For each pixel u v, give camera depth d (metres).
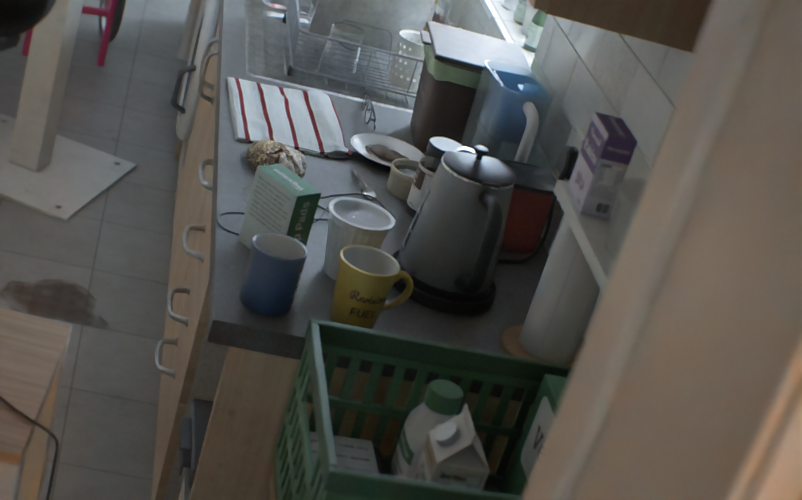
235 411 2.057
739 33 0.730
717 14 0.790
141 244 4.094
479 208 2.152
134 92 5.124
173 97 4.044
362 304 2.026
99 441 3.185
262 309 2.026
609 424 0.825
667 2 1.835
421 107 2.778
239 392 2.043
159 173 4.562
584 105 2.492
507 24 3.218
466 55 2.713
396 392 1.974
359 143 2.701
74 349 3.497
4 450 1.697
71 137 4.621
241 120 2.659
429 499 1.637
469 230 2.163
